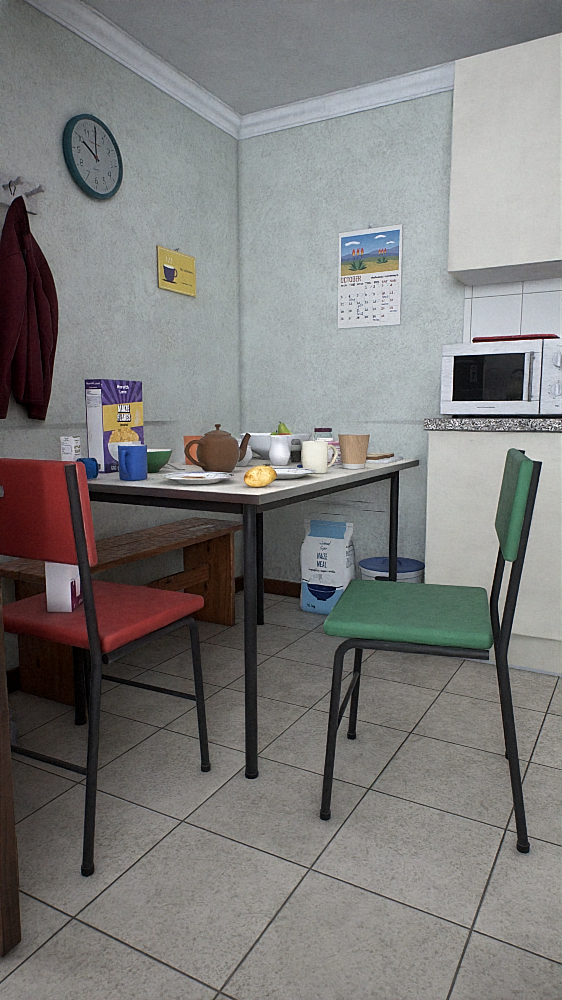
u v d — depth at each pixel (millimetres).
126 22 2367
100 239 2464
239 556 3460
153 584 2590
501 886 1327
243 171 3205
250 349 3308
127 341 2623
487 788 1666
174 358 2886
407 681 2314
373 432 3047
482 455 2330
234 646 2656
